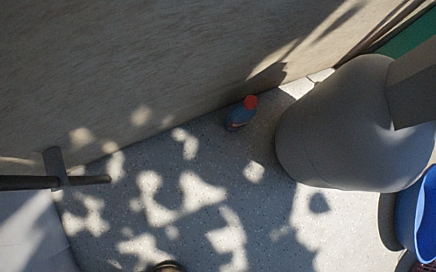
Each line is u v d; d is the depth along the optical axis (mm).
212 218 585
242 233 582
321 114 340
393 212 636
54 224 489
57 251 441
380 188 263
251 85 549
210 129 644
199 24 217
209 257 556
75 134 336
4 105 157
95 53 182
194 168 613
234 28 253
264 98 686
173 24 199
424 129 198
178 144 625
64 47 150
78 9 122
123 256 529
